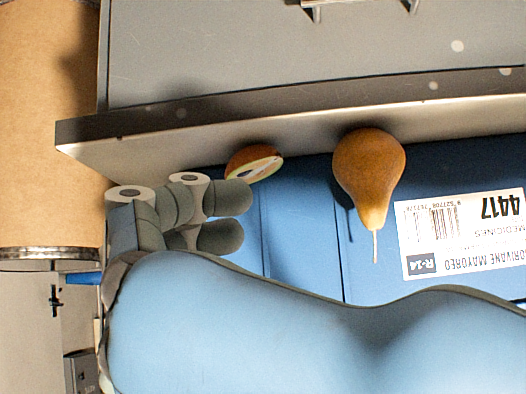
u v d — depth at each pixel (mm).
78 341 2722
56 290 2299
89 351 2841
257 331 142
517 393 106
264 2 473
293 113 434
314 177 546
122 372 175
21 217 1349
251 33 467
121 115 454
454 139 539
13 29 1470
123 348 171
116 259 181
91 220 1477
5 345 1803
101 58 506
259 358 139
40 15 1491
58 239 1382
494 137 527
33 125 1414
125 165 539
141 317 160
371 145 444
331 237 525
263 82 456
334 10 462
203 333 148
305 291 157
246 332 143
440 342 116
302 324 141
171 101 463
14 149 1386
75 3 1562
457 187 518
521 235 488
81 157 495
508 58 432
